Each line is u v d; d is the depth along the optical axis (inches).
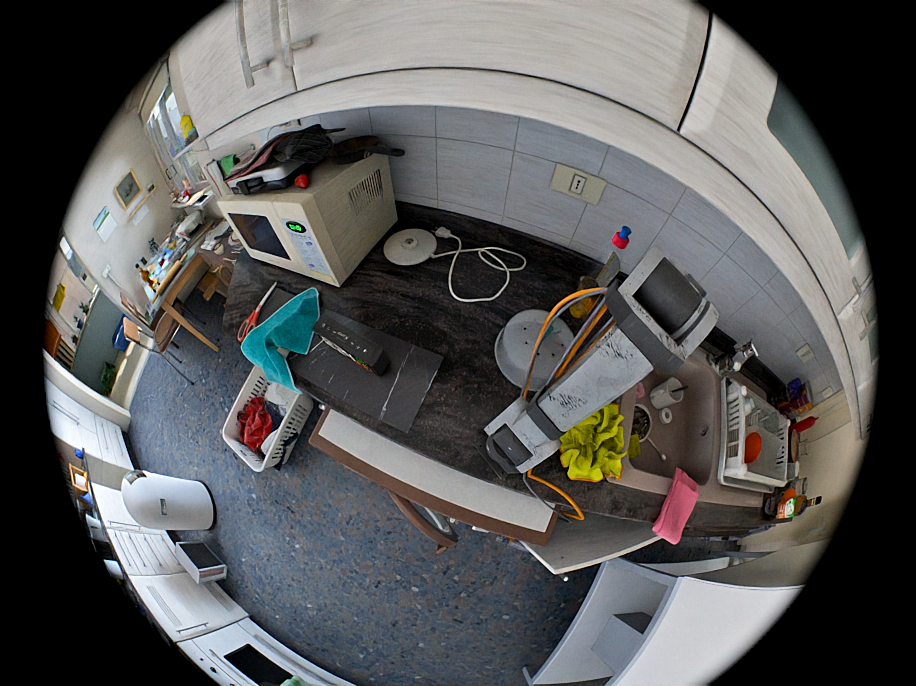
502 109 7.32
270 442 42.75
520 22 3.29
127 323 27.51
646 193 16.36
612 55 3.25
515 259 28.08
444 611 34.69
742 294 16.91
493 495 19.09
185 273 39.84
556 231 24.77
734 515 13.78
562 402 10.31
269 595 29.84
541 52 4.22
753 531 15.25
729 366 16.28
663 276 6.90
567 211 22.15
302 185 16.10
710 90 2.13
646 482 17.21
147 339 58.61
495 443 15.17
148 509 15.49
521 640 30.18
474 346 22.97
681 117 3.93
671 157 5.77
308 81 6.45
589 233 23.08
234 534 36.10
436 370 21.71
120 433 31.10
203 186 39.82
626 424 19.74
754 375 22.37
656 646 8.55
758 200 4.17
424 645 29.41
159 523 17.10
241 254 28.83
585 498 17.14
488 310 24.75
